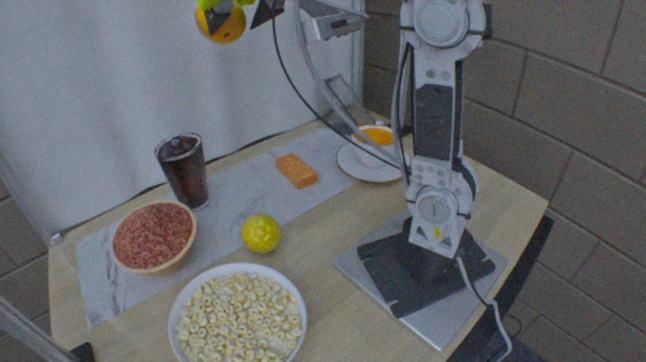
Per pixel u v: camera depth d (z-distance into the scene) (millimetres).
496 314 336
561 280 761
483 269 396
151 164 581
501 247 453
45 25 315
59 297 364
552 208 728
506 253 441
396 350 332
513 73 680
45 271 627
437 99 266
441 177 302
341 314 379
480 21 206
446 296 374
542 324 865
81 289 381
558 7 500
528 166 753
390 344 340
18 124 352
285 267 443
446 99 261
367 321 369
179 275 422
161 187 602
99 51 407
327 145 714
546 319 845
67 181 457
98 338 321
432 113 277
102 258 437
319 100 810
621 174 524
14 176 364
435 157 300
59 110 394
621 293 588
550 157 684
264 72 665
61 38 343
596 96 518
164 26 462
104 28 392
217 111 630
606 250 608
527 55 625
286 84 709
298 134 764
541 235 469
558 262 756
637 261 533
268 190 585
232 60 598
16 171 379
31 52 318
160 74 501
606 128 524
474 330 345
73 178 463
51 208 456
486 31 212
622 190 532
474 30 212
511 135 764
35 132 378
